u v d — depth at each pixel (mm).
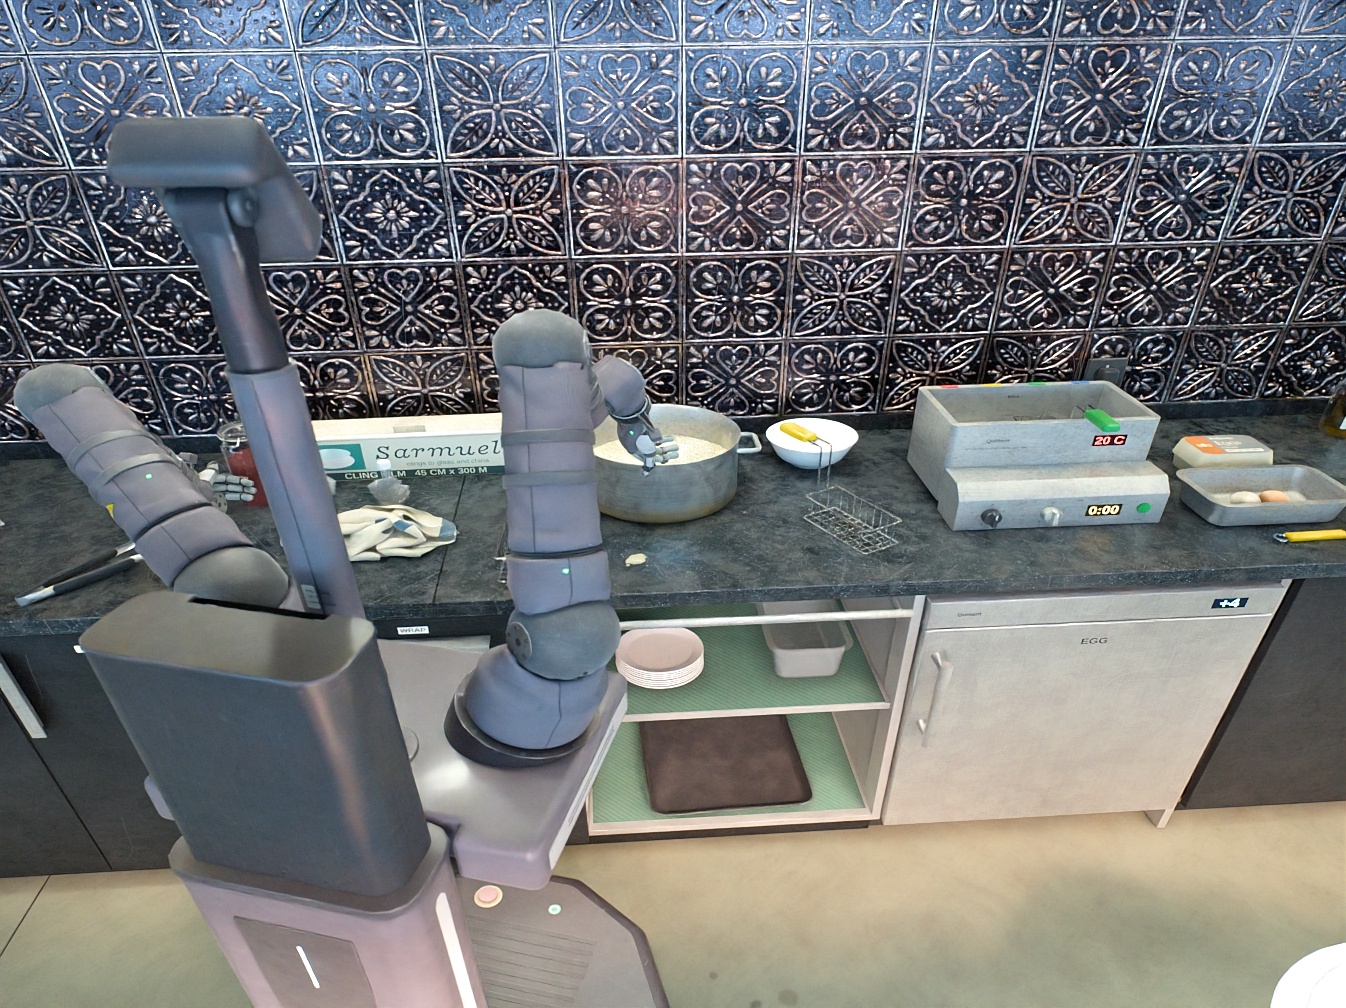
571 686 978
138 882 1960
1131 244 1857
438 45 1565
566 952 1552
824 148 1708
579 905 1633
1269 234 1867
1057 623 1635
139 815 1775
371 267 1787
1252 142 1752
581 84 1618
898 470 1891
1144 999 1706
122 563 1562
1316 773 1943
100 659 747
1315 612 1653
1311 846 2013
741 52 1604
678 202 1751
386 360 1905
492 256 1790
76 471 1070
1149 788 1939
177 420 1952
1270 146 1763
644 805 1993
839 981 1743
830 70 1630
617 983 1501
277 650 741
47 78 1558
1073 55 1641
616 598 1500
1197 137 1741
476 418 1901
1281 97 1706
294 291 1803
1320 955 1320
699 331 1912
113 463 1053
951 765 1850
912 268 1858
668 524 1700
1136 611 1625
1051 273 1886
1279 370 2059
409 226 1746
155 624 774
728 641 1950
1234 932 1827
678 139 1681
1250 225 1851
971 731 1791
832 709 1773
